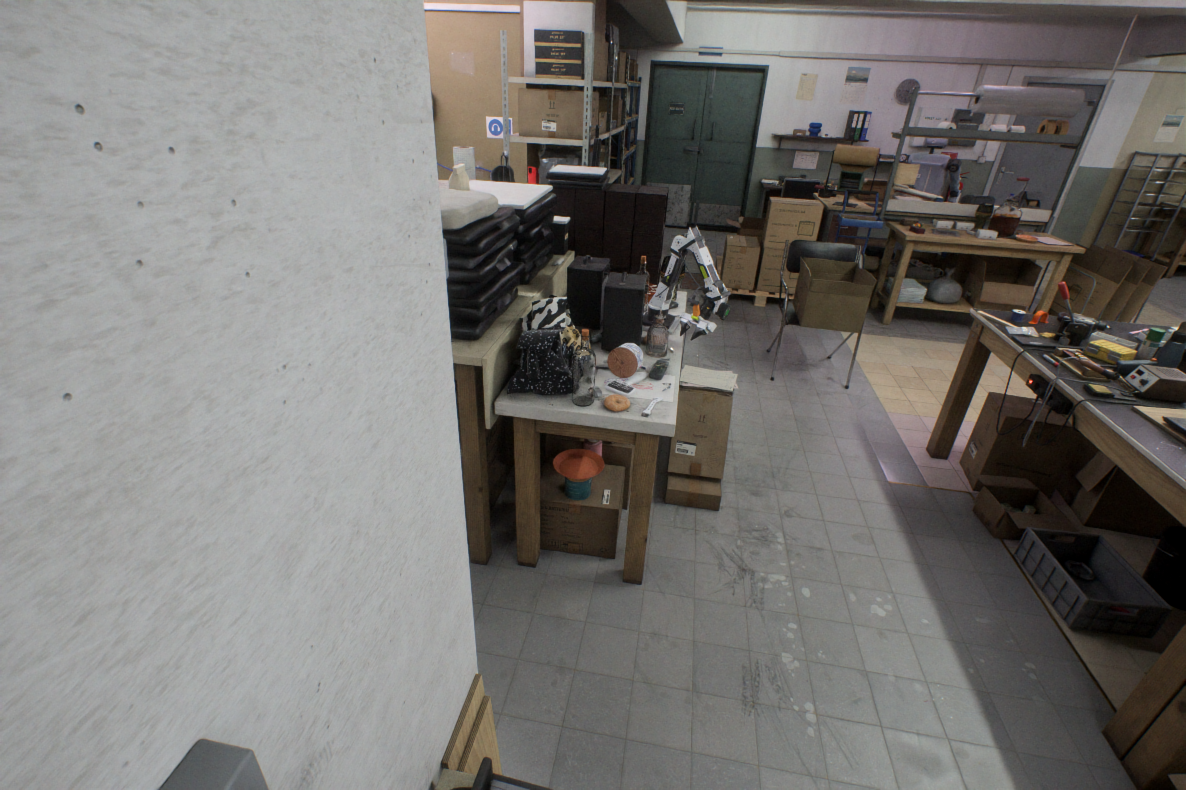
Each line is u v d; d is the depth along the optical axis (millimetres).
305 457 443
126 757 316
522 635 2063
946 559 2500
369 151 481
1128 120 6806
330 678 518
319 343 444
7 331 235
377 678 613
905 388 3973
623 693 1882
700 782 1650
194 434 336
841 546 2544
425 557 706
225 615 378
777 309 5324
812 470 3053
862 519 2714
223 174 334
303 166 402
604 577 2324
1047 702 1919
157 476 314
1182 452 1753
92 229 264
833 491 2898
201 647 361
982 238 4681
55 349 255
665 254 6927
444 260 661
